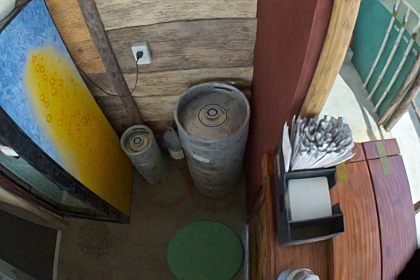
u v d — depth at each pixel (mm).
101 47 1107
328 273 493
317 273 503
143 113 1653
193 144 1174
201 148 1168
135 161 1561
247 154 1708
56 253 1533
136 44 1129
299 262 539
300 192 578
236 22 1046
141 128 1703
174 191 1867
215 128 1201
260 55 1035
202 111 1266
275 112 805
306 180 596
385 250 447
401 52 1495
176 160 1849
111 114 1674
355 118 2070
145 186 1913
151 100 1536
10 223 1683
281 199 646
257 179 1217
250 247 1406
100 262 1511
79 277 1414
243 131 1157
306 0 412
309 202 556
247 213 1627
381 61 1886
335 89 2328
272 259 555
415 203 1255
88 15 944
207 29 1089
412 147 1723
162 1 968
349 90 2300
